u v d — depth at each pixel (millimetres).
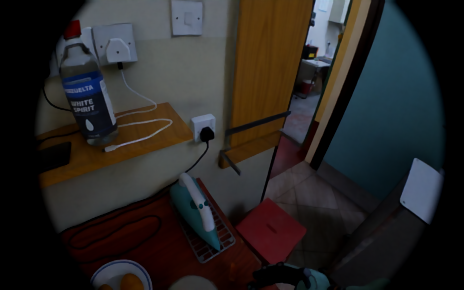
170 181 742
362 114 1385
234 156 864
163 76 506
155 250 540
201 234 562
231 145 784
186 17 442
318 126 1838
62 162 304
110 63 381
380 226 714
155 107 478
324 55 3837
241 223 959
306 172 1955
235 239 600
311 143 1971
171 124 455
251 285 414
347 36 1488
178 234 592
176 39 472
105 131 352
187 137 435
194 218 569
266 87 720
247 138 825
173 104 571
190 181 584
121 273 464
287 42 656
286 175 1892
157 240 566
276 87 756
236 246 581
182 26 452
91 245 512
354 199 1655
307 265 1200
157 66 481
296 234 933
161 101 542
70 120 412
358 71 1345
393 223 667
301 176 1900
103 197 586
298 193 1717
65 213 518
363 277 854
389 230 688
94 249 505
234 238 591
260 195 1386
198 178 796
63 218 520
